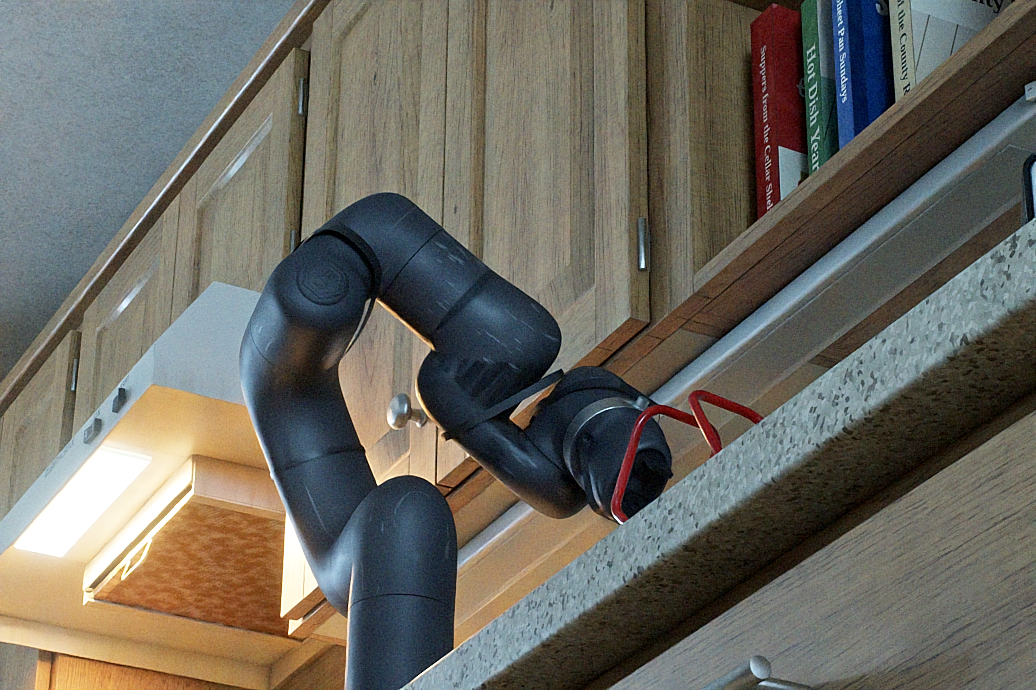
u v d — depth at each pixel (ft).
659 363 7.330
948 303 3.904
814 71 7.117
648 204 7.348
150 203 11.444
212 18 11.968
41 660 11.438
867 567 4.115
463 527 8.275
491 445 6.999
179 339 9.354
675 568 4.536
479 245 8.227
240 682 11.706
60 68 12.323
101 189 13.235
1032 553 3.748
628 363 7.332
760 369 7.192
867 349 4.074
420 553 6.604
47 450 12.068
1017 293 3.754
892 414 4.032
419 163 8.774
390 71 9.230
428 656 6.493
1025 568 3.755
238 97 10.698
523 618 4.926
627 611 4.700
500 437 6.999
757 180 7.189
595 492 6.765
